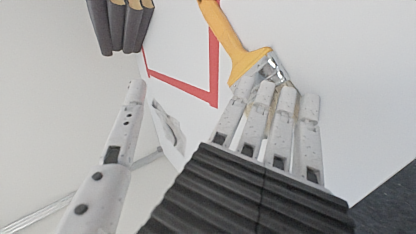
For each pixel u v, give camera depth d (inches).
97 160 22.96
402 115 3.45
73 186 21.77
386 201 24.36
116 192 2.18
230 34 6.16
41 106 15.58
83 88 17.79
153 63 15.97
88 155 21.61
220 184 2.04
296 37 4.69
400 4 2.85
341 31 3.77
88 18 15.34
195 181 2.09
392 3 2.93
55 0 13.10
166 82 15.07
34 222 18.80
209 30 7.61
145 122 26.65
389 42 3.18
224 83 8.40
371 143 4.17
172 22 9.99
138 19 11.04
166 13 10.13
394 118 3.59
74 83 16.92
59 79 15.78
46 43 13.90
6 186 16.00
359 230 30.07
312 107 3.94
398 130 3.61
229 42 6.33
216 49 7.79
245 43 6.29
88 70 17.39
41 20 13.02
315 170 2.89
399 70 3.22
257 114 3.89
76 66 16.39
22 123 14.99
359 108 4.10
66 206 21.08
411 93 3.20
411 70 3.08
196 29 8.38
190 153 17.86
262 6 5.10
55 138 17.73
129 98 4.00
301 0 4.17
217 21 6.35
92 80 18.14
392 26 3.05
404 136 3.56
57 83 15.79
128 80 21.40
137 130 3.56
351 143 4.60
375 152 4.17
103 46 13.72
